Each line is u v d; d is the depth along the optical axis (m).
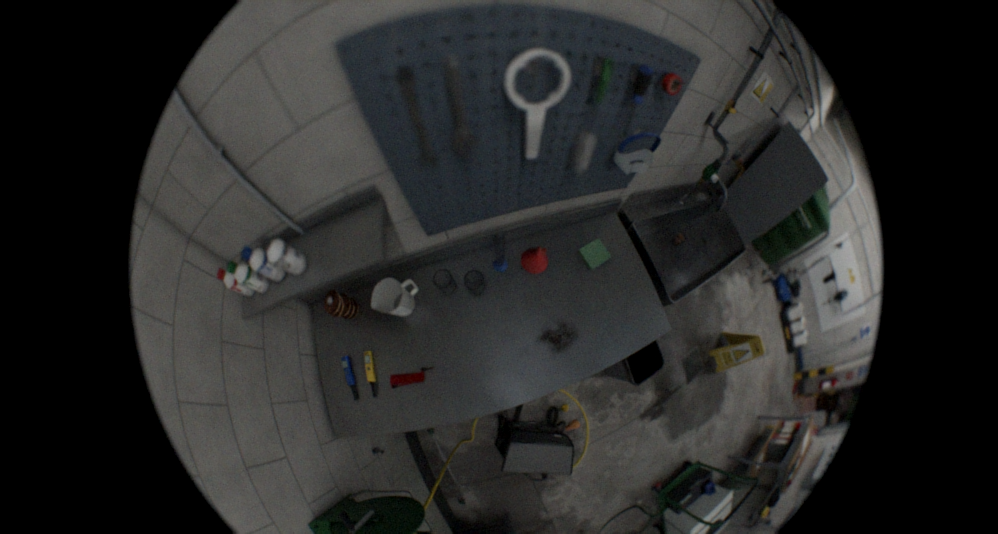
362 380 0.710
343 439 0.647
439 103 0.329
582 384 1.526
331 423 0.633
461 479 1.215
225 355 0.258
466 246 0.871
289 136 0.240
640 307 0.846
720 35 0.159
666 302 0.891
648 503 1.017
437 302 0.841
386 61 0.215
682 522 0.547
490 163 0.521
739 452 1.024
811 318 1.069
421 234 0.729
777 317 1.653
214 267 0.279
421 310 0.828
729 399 1.346
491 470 1.259
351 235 0.450
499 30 0.224
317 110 0.236
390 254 0.765
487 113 0.384
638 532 0.855
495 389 0.729
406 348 0.771
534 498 1.152
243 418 0.227
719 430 1.224
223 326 0.282
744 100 0.372
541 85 0.348
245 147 0.182
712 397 1.388
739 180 0.949
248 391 0.300
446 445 1.327
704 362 1.536
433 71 0.265
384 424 0.651
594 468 1.246
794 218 1.040
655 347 1.240
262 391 0.362
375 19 0.147
